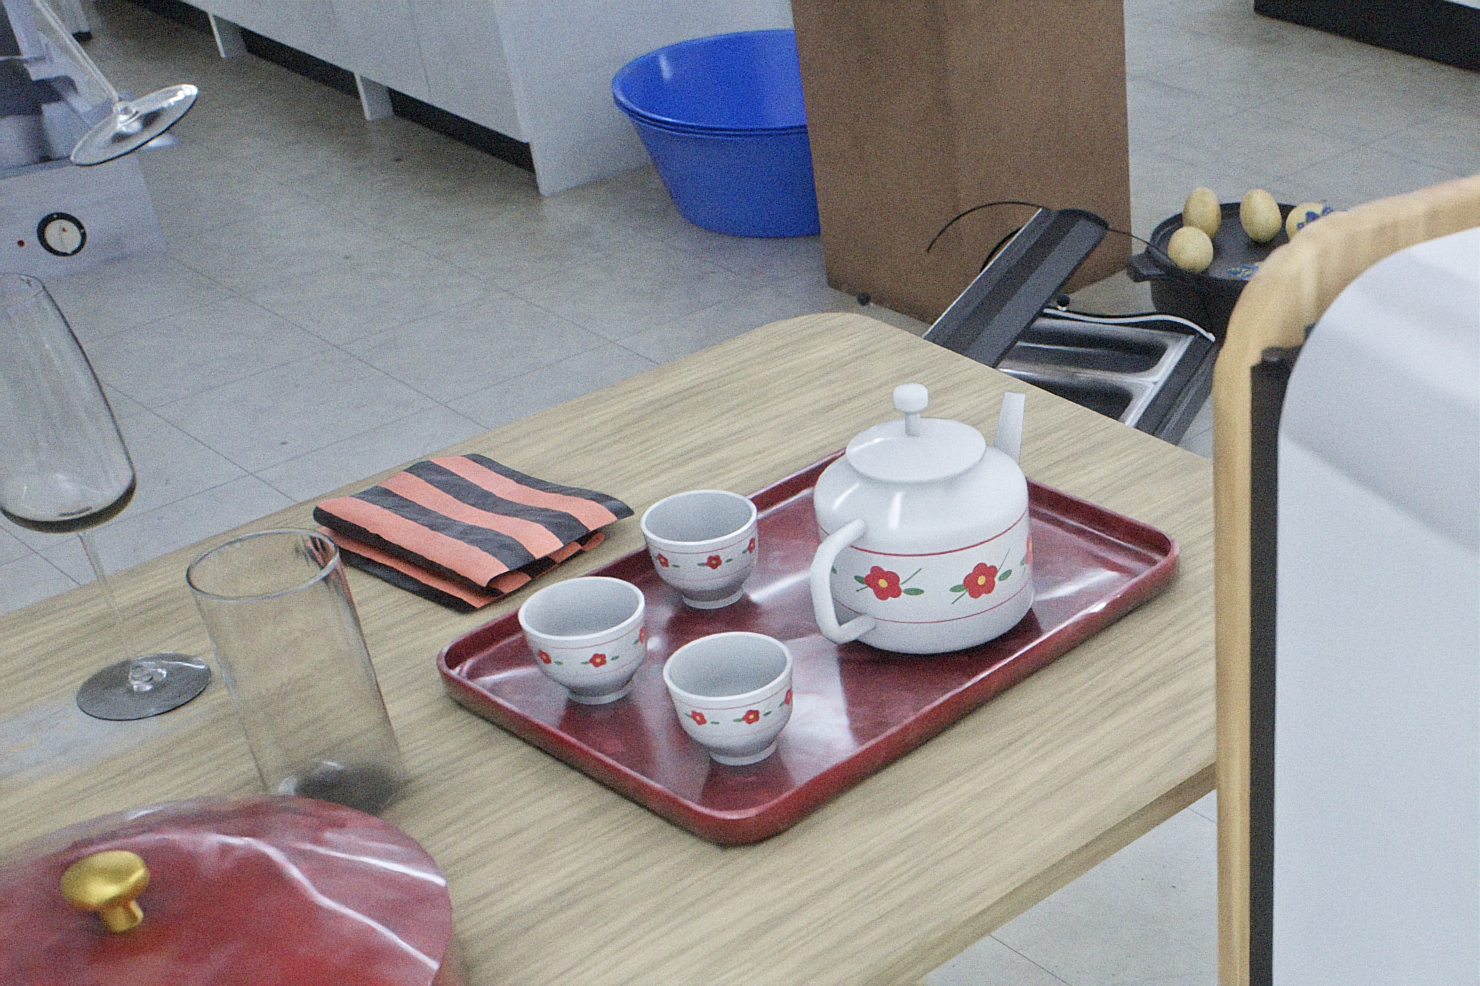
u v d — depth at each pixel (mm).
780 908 1051
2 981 887
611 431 1458
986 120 3183
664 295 3473
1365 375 751
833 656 1225
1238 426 810
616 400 1496
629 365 3262
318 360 3264
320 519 1324
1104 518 1334
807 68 3270
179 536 2829
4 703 1186
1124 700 1201
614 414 1478
